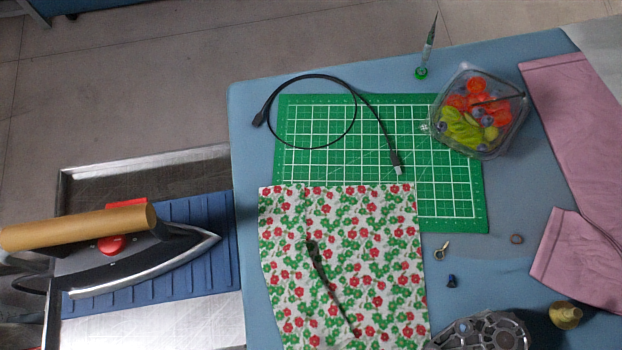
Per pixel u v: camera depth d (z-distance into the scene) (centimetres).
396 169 61.3
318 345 53.3
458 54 69.1
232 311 58.3
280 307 56.1
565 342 52.5
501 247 57.2
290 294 56.3
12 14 181.3
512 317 50.1
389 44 175.2
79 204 65.7
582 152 61.1
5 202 160.2
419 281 56.2
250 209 61.7
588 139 61.8
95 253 55.4
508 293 55.0
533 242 57.2
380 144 63.8
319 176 62.5
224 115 168.0
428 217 59.1
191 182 65.9
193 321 58.1
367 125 65.1
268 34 181.4
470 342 49.2
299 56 176.1
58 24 191.2
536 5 177.4
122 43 184.9
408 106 65.8
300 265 56.8
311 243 59.0
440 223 58.7
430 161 62.2
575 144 61.7
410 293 55.6
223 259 60.5
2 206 159.7
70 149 166.9
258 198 62.0
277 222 60.1
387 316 54.7
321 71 69.7
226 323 57.7
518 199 59.5
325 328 54.3
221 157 67.1
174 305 59.1
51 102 175.8
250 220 61.0
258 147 65.3
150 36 185.3
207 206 63.4
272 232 59.8
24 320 103.7
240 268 59.6
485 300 54.9
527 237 57.5
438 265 56.9
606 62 65.9
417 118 65.0
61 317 59.1
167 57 180.5
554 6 176.6
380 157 63.0
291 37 180.0
